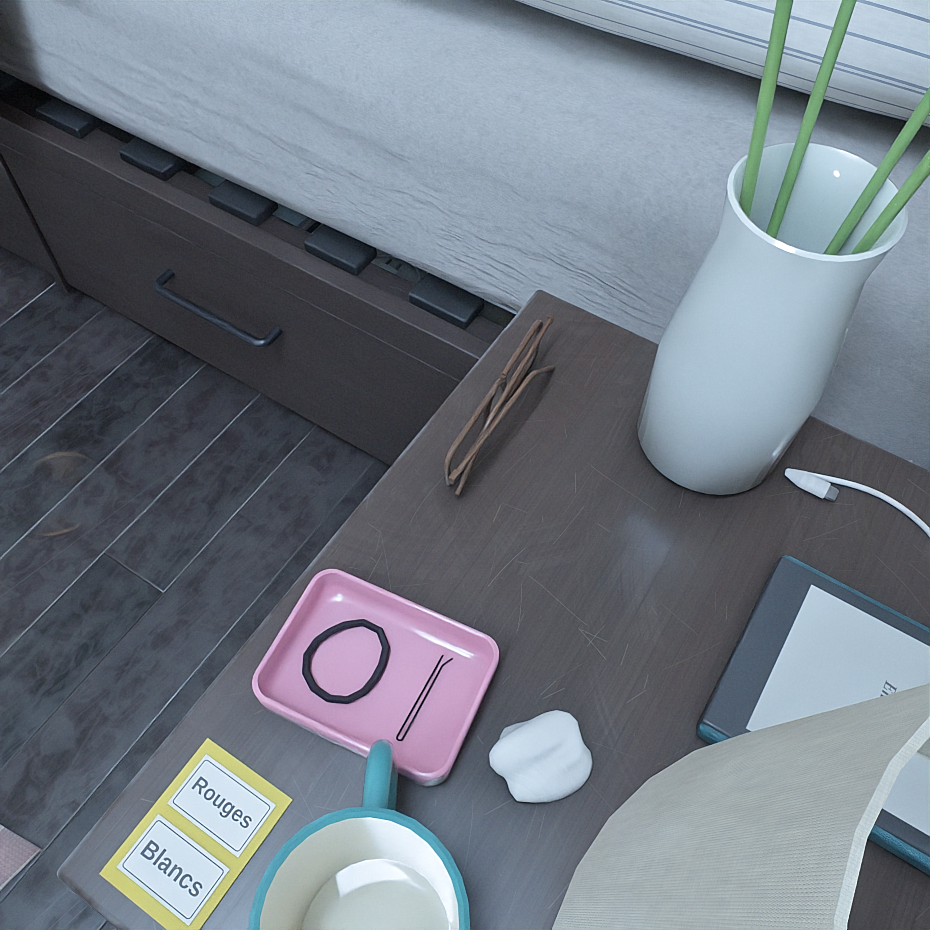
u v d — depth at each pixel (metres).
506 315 1.274
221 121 0.879
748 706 0.435
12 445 1.198
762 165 0.404
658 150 0.656
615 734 0.440
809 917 0.138
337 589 0.474
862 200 0.393
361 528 0.502
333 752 0.432
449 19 0.737
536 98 0.688
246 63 0.797
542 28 0.732
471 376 0.566
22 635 1.048
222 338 1.168
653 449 0.514
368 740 0.432
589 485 0.521
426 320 0.886
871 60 0.586
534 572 0.489
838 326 0.406
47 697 1.006
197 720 0.439
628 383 0.565
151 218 1.026
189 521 1.138
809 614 0.463
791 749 0.194
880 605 0.469
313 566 0.488
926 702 0.159
